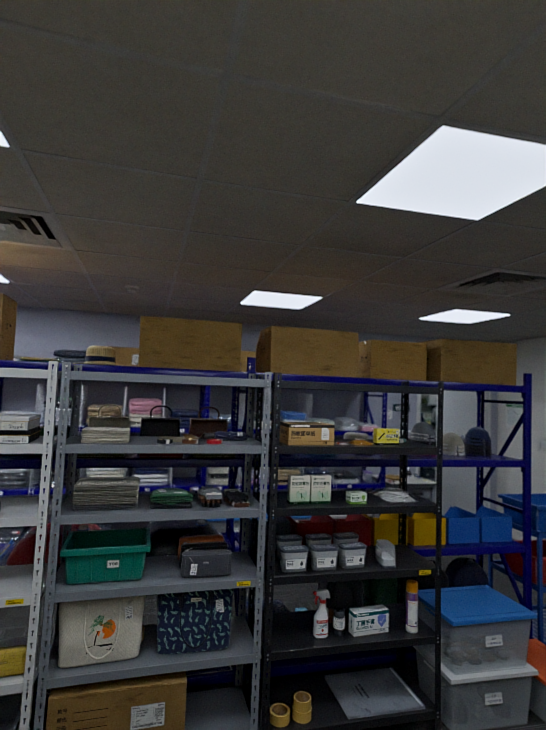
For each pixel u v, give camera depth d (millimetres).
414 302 3878
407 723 2673
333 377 2970
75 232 2431
